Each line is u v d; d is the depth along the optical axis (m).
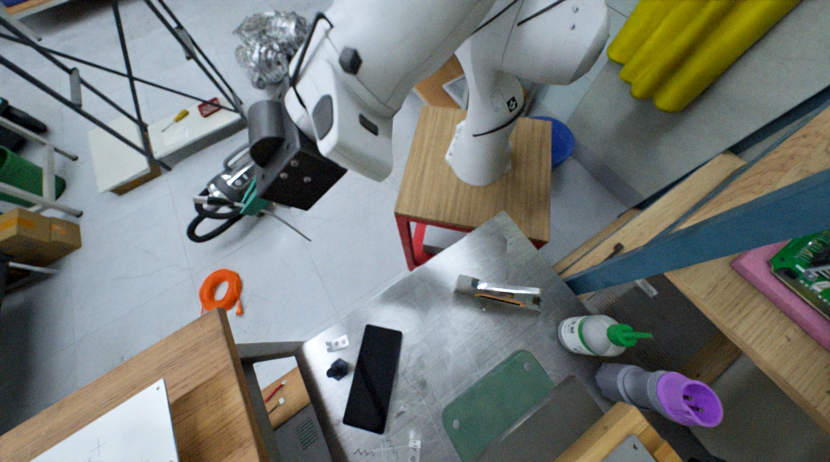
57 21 2.330
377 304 0.518
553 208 1.358
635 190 1.252
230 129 1.704
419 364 0.473
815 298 0.299
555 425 0.279
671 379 0.322
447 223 0.651
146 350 0.385
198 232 1.422
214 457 0.330
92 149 1.570
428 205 0.665
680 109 0.915
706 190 0.810
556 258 1.256
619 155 1.237
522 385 0.426
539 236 0.617
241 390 0.360
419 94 1.516
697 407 0.300
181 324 1.237
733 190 0.376
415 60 0.183
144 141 1.399
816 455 0.397
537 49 0.358
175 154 1.648
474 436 0.404
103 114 1.828
